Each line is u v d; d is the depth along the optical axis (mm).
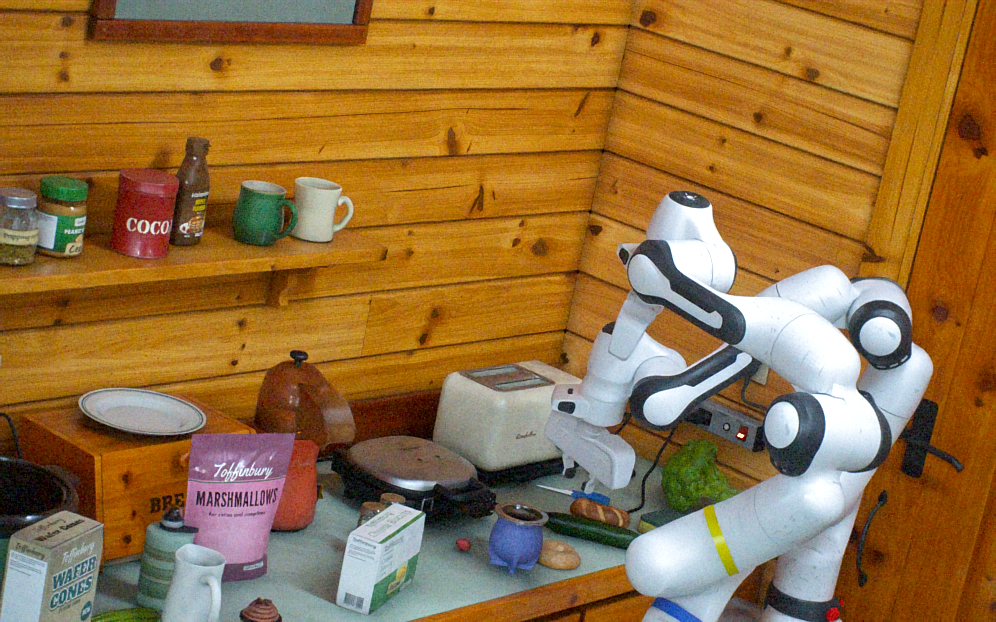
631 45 4643
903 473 4286
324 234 3967
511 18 4359
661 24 4590
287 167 4035
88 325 3804
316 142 4069
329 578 3781
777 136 4433
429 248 4395
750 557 3471
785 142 4422
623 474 4038
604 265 4732
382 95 4159
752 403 4492
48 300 3719
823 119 4362
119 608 3510
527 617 3893
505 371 4470
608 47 4613
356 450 4120
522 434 4348
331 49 4022
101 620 3372
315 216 3952
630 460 4040
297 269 4043
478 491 4061
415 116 4244
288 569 3783
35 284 3455
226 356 4072
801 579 4046
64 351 3780
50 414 3728
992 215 4124
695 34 4538
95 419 3687
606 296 4735
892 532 4311
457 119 4336
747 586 4498
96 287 3788
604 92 4651
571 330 4802
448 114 4312
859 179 4321
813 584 4046
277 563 3799
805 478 3381
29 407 3763
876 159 4294
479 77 4345
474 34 4294
